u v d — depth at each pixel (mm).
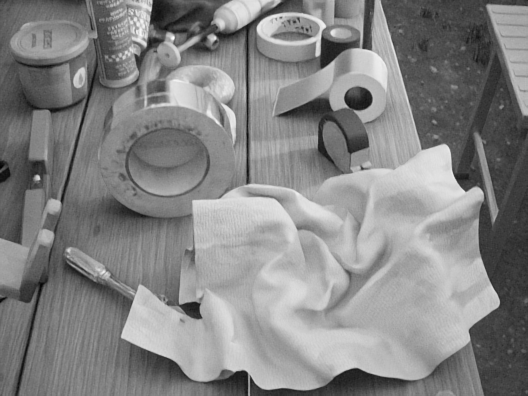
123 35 1106
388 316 785
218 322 760
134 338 748
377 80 1039
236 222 792
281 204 840
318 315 812
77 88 1096
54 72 1062
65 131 1068
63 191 983
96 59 1207
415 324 761
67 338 804
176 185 934
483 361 1918
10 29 1281
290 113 1093
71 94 1094
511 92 1883
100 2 1067
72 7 1332
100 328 815
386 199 828
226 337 747
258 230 798
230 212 790
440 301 747
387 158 1019
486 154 2523
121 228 926
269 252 812
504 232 1994
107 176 899
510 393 1844
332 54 1146
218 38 1245
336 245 838
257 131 1063
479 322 2010
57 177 996
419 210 823
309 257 833
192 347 784
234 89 1137
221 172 912
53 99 1087
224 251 796
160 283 861
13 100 1125
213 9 1259
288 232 800
